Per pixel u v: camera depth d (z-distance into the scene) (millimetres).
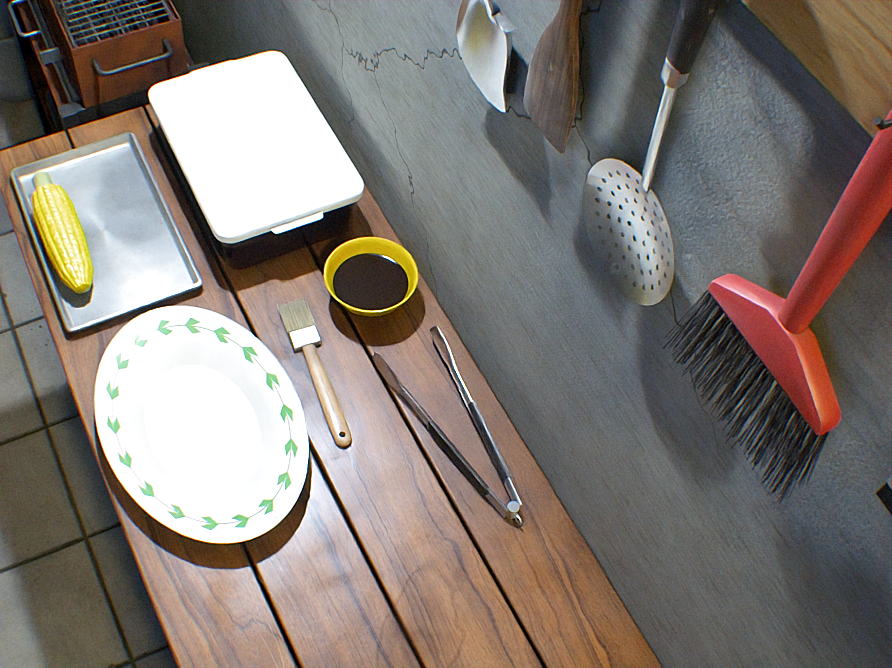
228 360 1182
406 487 1130
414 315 1254
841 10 509
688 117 685
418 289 1275
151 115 1401
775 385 635
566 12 725
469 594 1069
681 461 863
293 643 1027
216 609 1039
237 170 1251
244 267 1273
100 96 1571
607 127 782
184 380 1175
